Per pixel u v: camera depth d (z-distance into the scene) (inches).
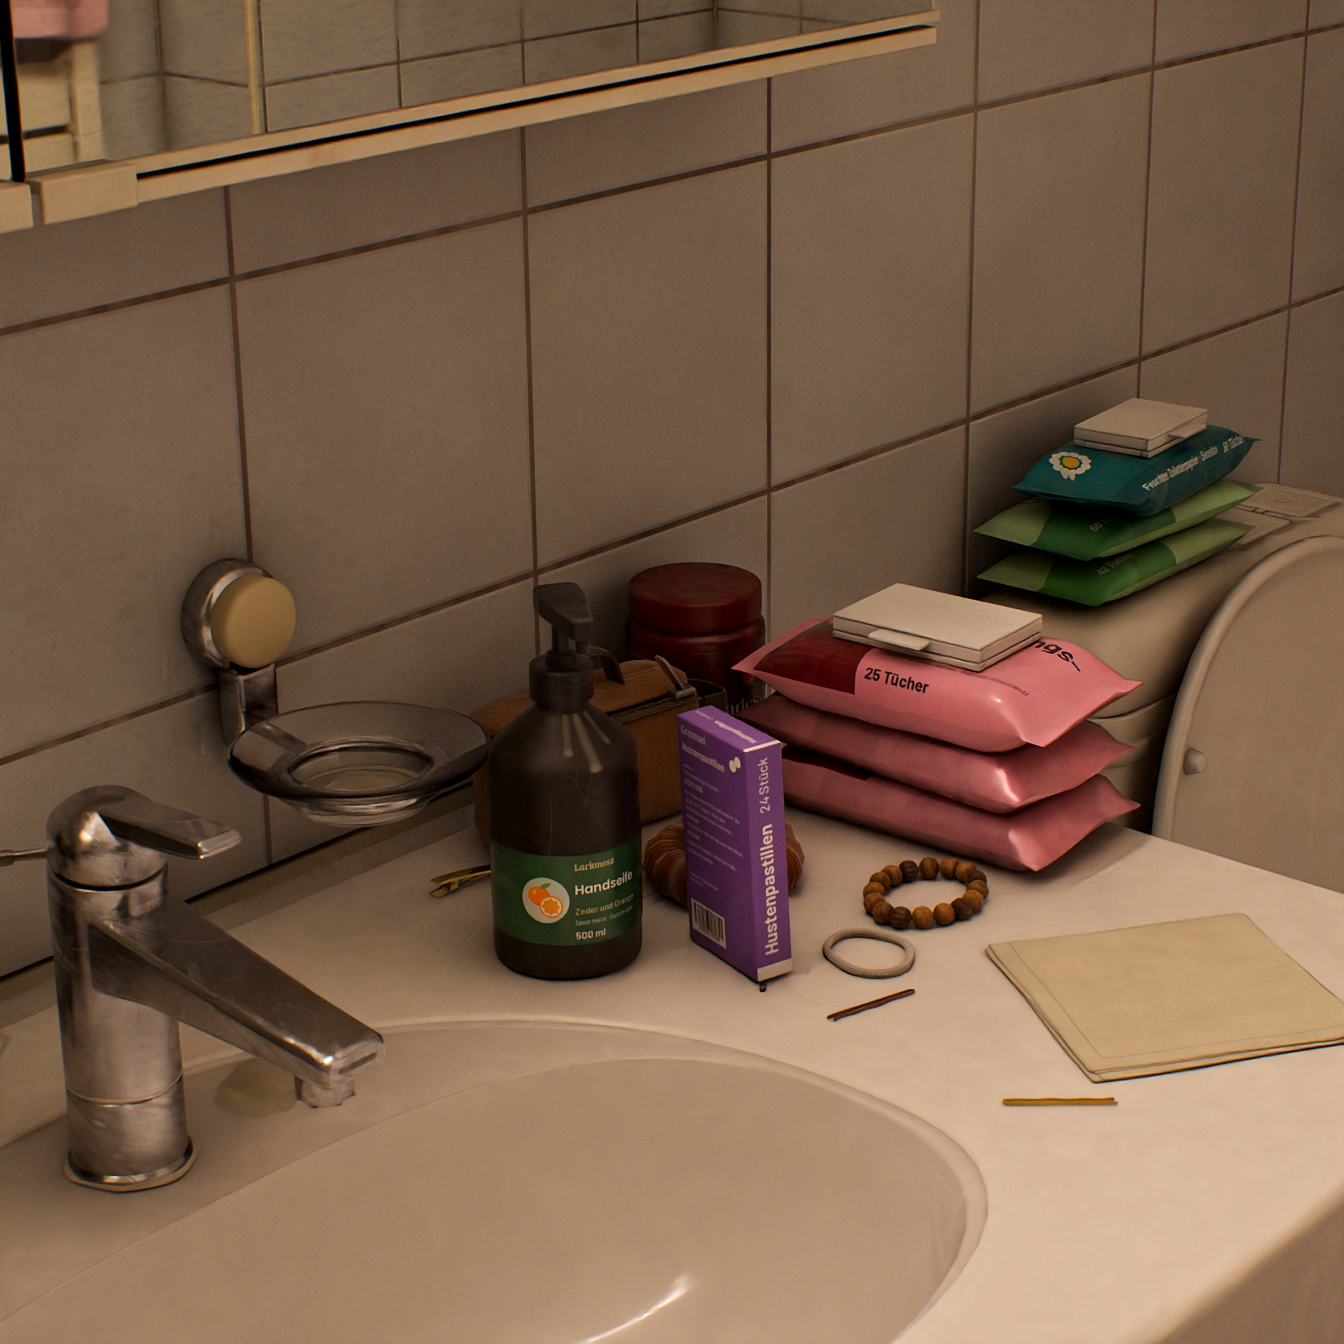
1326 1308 48.11
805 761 62.02
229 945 46.58
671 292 64.75
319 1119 50.64
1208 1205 47.19
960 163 71.75
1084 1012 53.37
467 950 56.24
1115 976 54.73
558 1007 53.96
